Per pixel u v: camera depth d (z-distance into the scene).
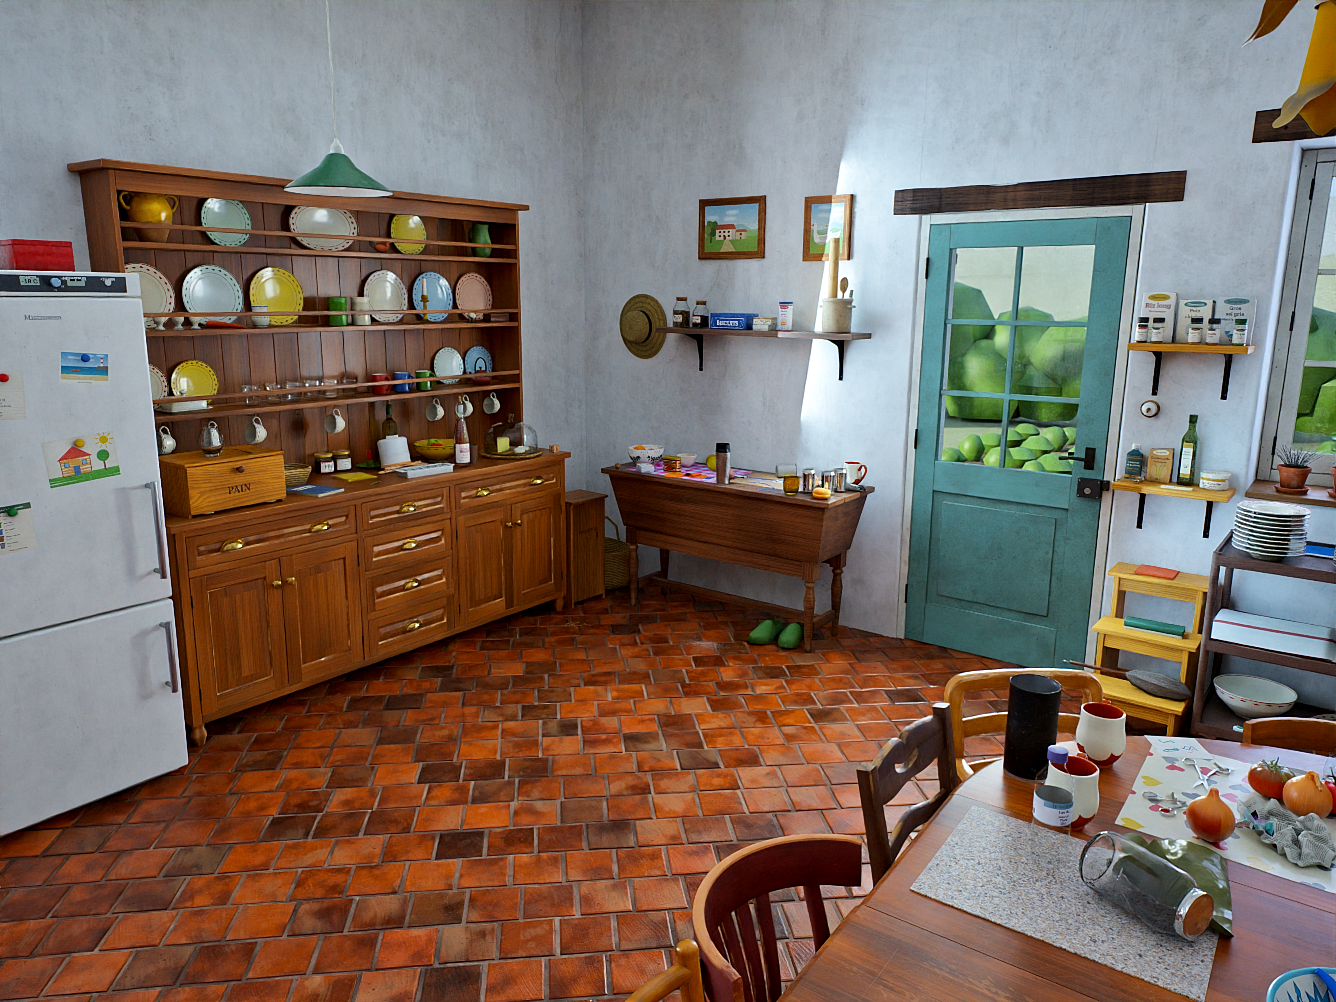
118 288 3.124
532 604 5.131
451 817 3.255
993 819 1.853
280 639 3.956
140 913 2.769
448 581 4.639
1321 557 3.621
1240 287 3.815
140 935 2.669
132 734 3.347
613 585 5.705
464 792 3.417
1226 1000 1.397
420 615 4.539
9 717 3.037
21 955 2.596
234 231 3.872
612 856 3.042
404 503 4.377
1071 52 4.050
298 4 4.213
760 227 5.054
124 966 2.557
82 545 3.137
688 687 4.328
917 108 4.476
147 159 3.802
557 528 5.212
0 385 2.898
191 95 3.904
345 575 4.171
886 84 4.547
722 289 5.283
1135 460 4.084
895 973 1.439
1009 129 4.245
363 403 4.719
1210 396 3.936
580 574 5.397
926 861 1.720
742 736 3.869
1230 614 3.874
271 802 3.349
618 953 2.599
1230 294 3.839
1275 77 3.647
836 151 4.751
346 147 4.482
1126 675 3.867
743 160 5.076
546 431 5.789
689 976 1.275
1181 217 3.899
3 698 3.016
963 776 2.313
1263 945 1.515
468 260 4.841
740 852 1.684
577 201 5.746
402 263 4.795
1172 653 3.843
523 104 5.310
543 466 5.060
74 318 3.032
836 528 4.663
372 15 4.504
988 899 1.611
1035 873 1.684
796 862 1.727
